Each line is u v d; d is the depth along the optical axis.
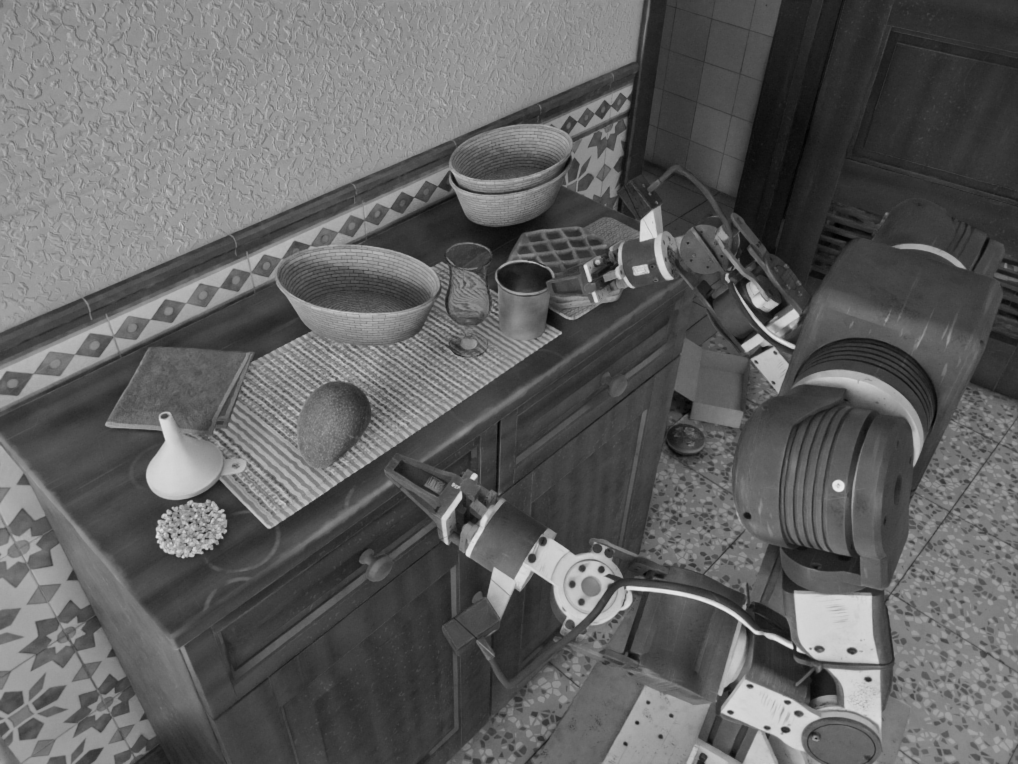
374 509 0.926
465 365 1.072
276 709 1.000
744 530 2.039
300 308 1.074
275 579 0.854
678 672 0.650
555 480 1.277
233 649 0.896
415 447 0.966
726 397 2.388
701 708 1.185
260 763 1.032
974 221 2.209
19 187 0.898
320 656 1.017
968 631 1.846
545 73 1.440
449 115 1.319
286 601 0.917
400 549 1.047
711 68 3.054
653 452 1.532
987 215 2.183
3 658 1.179
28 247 0.935
